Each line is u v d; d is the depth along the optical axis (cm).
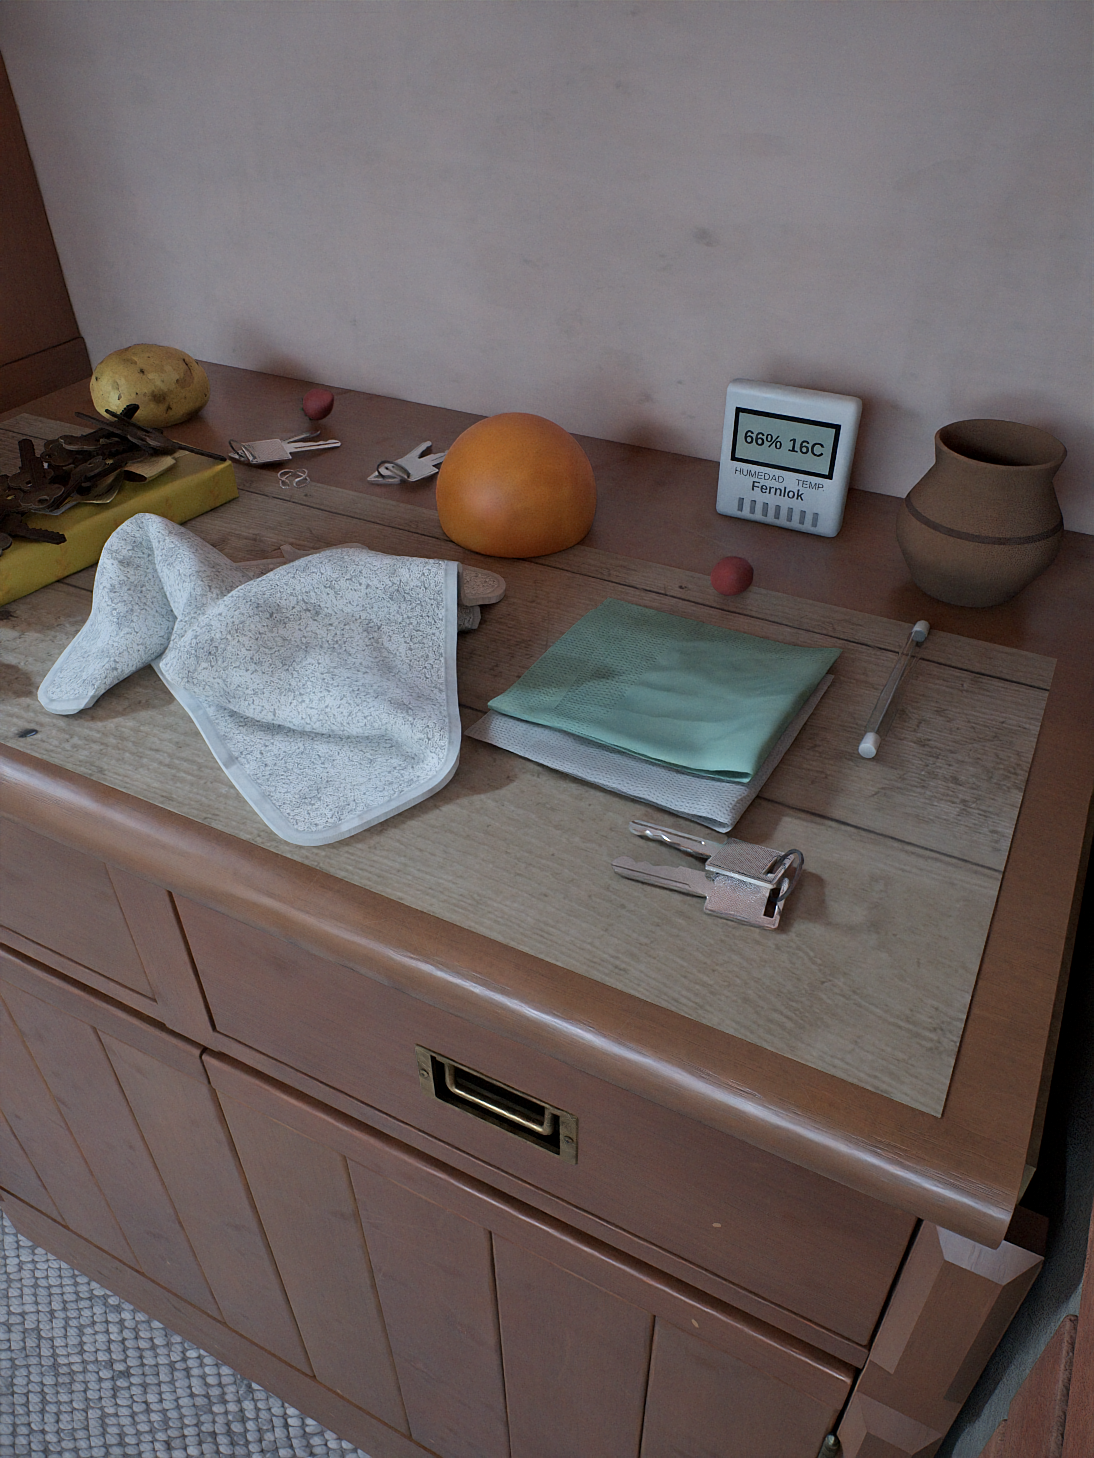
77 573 62.6
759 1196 42.4
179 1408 97.0
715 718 49.6
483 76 67.7
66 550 61.4
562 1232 52.8
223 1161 69.1
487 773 48.1
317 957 48.2
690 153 64.6
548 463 61.8
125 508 63.8
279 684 49.2
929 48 56.2
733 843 43.6
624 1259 51.7
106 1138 78.0
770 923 40.6
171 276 88.5
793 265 65.4
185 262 87.0
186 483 66.7
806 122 60.8
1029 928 40.8
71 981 65.2
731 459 65.6
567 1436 68.1
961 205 59.5
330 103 73.5
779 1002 38.0
